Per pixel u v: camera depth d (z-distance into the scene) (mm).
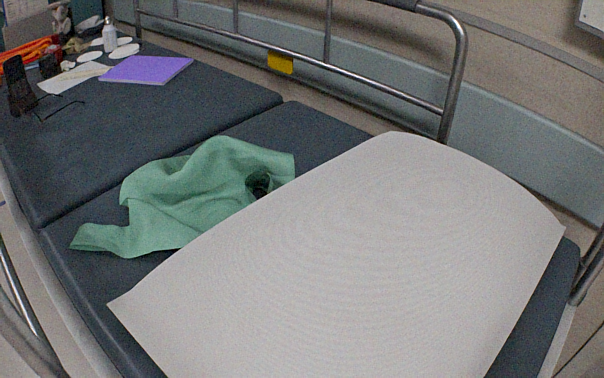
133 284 505
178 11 1328
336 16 933
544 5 586
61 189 651
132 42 1282
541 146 701
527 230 458
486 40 707
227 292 377
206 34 1278
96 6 1683
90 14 1681
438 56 803
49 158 726
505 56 695
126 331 448
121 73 1032
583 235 721
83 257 534
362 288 372
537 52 641
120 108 888
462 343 348
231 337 349
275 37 1074
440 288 375
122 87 981
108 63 1129
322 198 461
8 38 1285
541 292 506
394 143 594
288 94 1181
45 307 1264
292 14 1023
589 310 766
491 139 779
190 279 399
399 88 885
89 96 946
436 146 586
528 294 451
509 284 404
